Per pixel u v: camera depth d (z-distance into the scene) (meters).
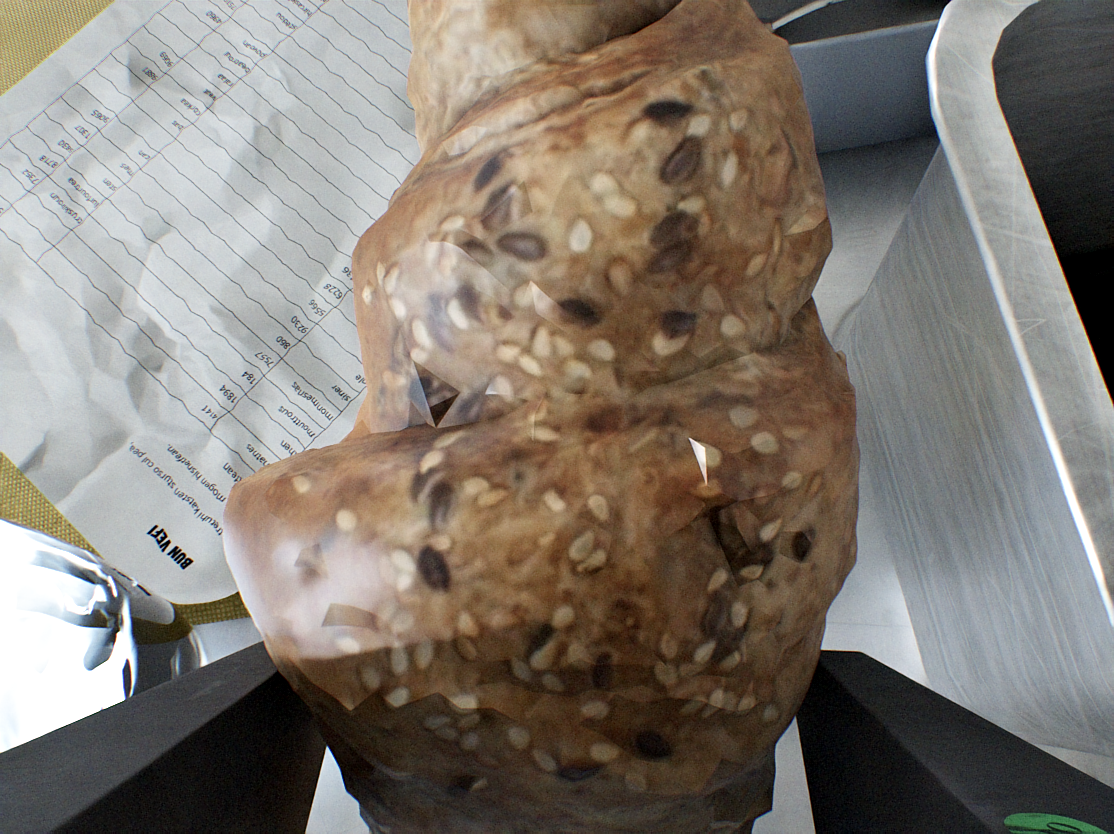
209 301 0.342
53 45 0.381
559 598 0.077
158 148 0.364
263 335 0.337
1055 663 0.202
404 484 0.080
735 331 0.082
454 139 0.083
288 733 0.099
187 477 0.322
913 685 0.095
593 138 0.075
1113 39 0.207
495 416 0.083
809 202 0.085
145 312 0.342
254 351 0.335
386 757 0.085
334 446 0.094
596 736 0.081
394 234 0.085
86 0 0.387
